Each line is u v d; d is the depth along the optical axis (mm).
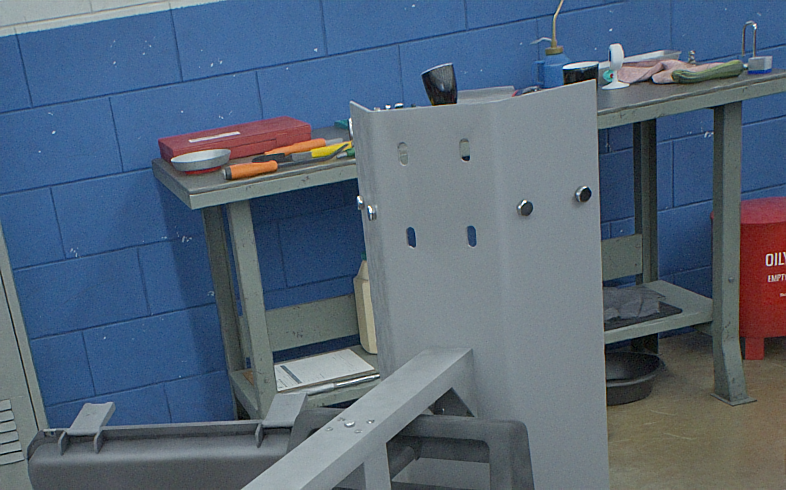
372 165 1278
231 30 3337
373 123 1250
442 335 1308
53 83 3285
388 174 1264
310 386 3304
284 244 3578
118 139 3371
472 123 1197
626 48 3598
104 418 2097
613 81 3273
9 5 3196
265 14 3342
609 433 3327
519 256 1242
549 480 1346
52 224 3413
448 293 1284
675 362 3748
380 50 3443
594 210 1254
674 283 3903
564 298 1276
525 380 1293
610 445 3253
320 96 3451
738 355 3384
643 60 3319
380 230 1299
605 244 3646
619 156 3711
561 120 1208
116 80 3317
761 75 3072
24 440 3135
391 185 1267
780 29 3682
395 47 3449
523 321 1268
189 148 3122
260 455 1969
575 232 1255
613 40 3581
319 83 3438
